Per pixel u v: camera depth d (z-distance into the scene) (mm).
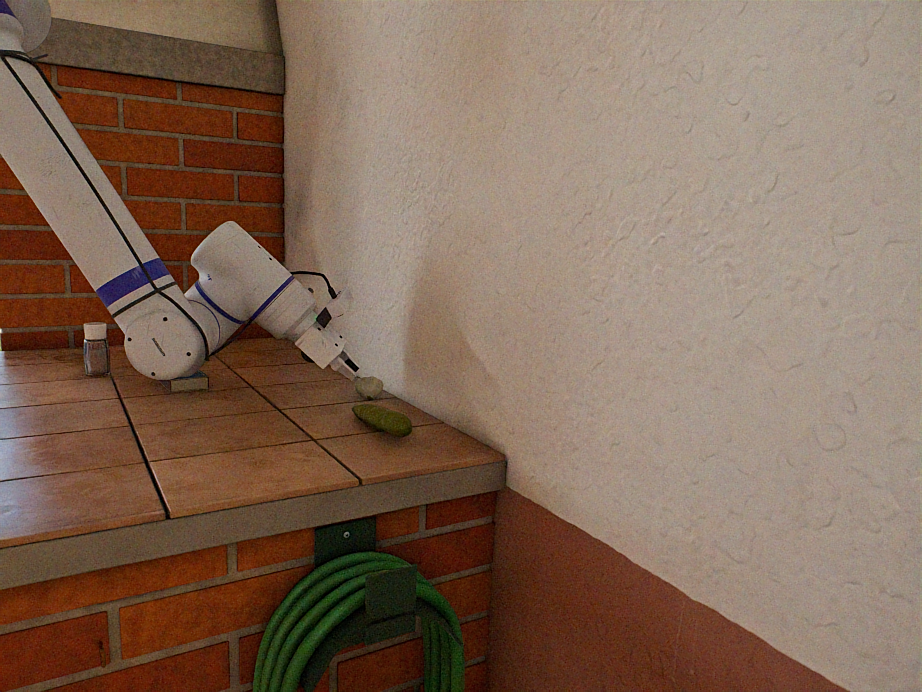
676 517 679
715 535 640
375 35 1204
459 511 926
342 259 1402
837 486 536
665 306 675
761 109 573
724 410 623
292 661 710
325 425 1022
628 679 753
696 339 645
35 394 1126
